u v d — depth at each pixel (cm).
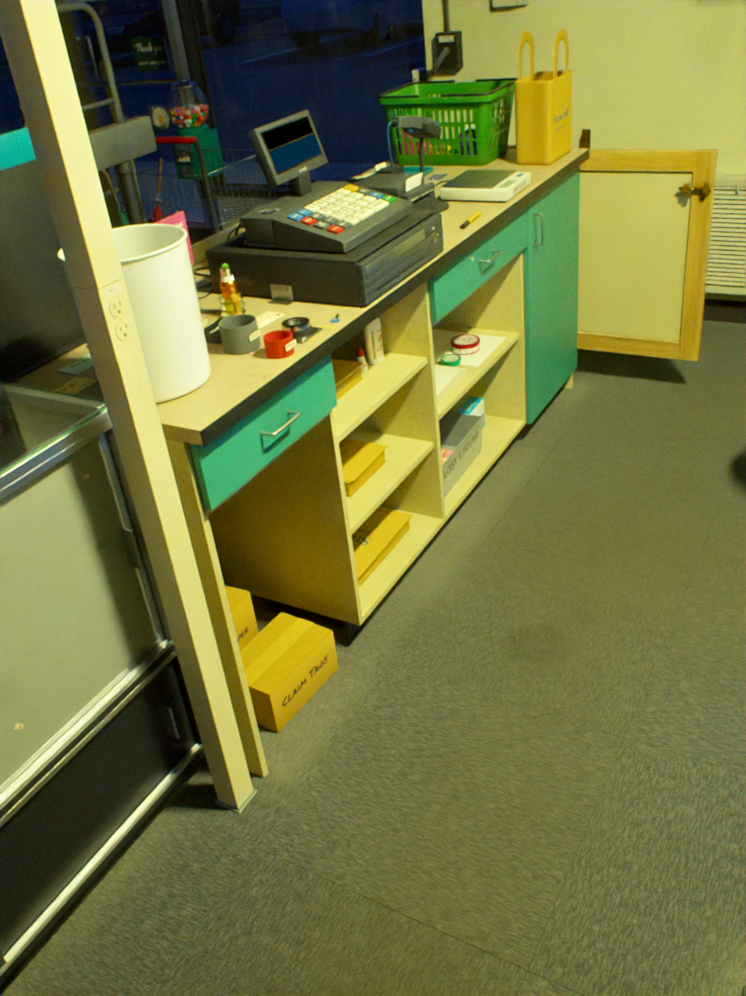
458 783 202.5
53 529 158.0
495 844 188.1
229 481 174.8
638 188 320.2
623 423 334.7
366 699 228.0
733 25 346.0
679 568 258.8
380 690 230.1
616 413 341.9
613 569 261.7
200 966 172.4
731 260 381.8
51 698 164.8
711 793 192.9
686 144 375.2
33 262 189.4
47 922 171.7
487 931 172.0
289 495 226.9
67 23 522.1
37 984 172.9
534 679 227.5
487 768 205.2
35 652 159.5
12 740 158.6
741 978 159.4
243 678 195.0
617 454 316.3
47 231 191.1
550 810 193.7
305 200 219.7
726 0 343.1
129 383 149.4
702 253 319.6
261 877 187.5
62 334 199.4
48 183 134.0
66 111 129.0
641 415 338.4
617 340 351.8
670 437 322.3
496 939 170.5
